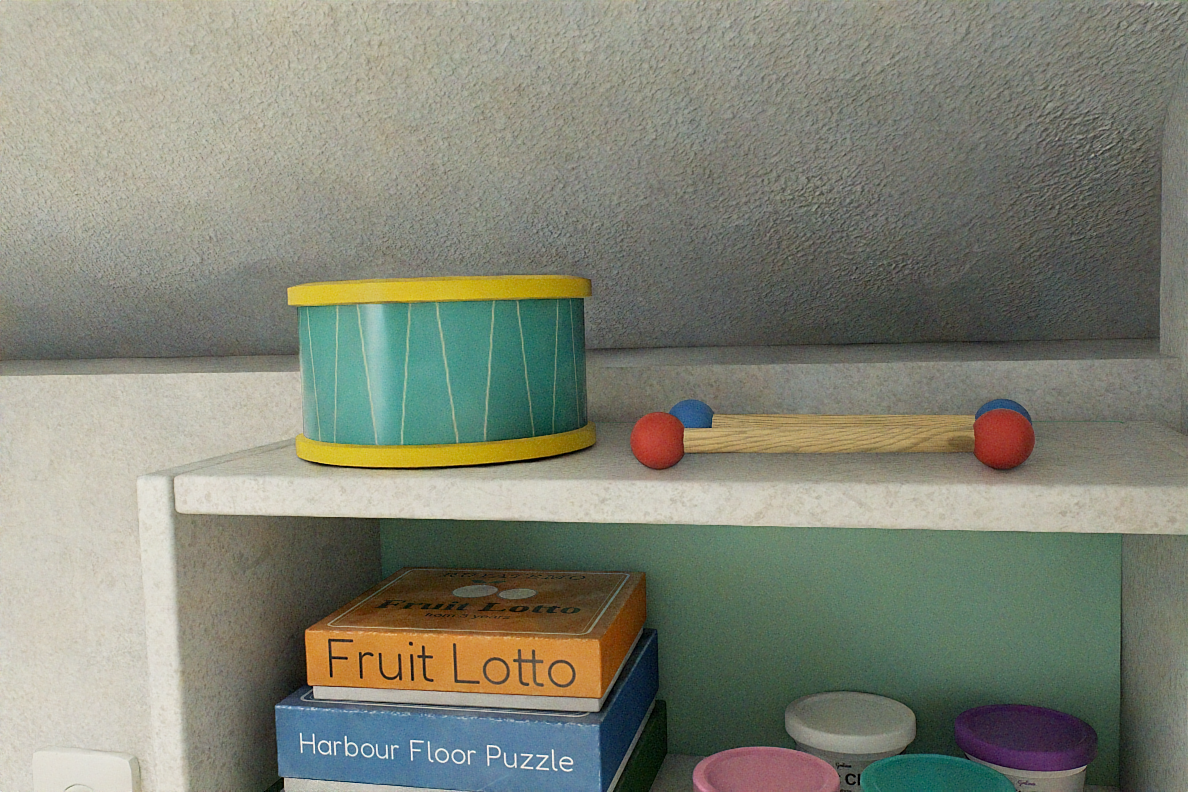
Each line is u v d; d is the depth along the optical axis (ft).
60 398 2.604
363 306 1.647
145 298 3.197
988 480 1.407
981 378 2.091
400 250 2.820
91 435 2.592
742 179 2.414
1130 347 2.409
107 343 3.495
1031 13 1.917
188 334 3.378
